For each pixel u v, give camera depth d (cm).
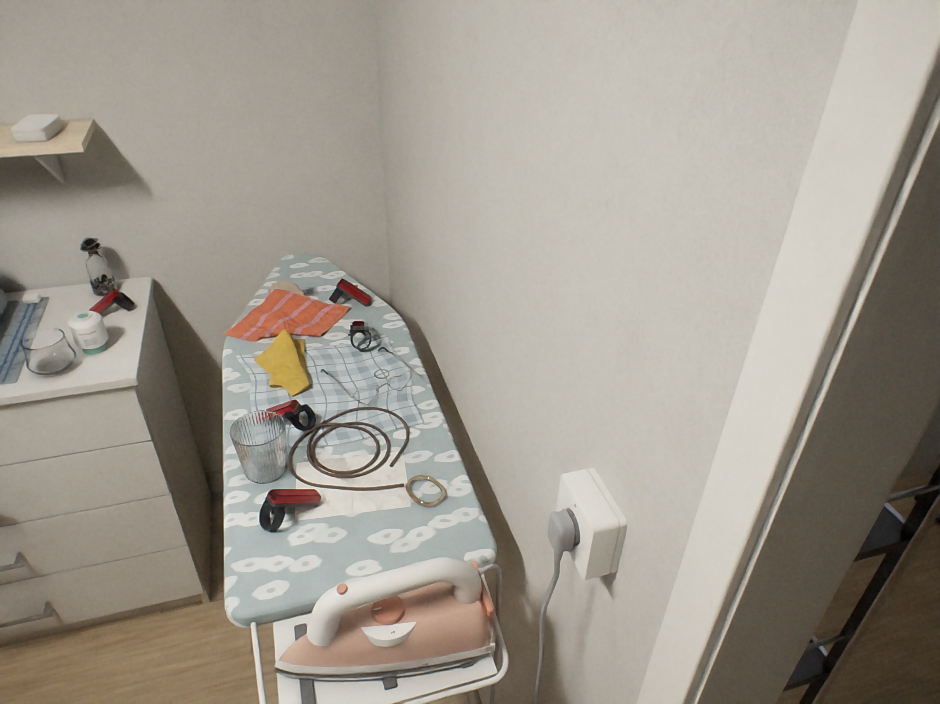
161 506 163.8
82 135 143.1
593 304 68.5
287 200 176.6
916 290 37.2
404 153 148.8
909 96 30.7
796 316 39.6
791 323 40.1
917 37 29.9
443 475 111.9
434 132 120.3
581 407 75.5
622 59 56.0
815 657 102.3
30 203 159.0
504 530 115.8
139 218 168.2
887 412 43.2
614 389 66.8
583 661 87.6
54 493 152.7
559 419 82.6
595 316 68.5
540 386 87.3
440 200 123.7
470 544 100.6
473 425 125.8
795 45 38.1
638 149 55.8
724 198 46.2
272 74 158.7
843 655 97.5
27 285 169.4
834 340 38.1
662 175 53.0
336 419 122.6
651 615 66.6
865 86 32.8
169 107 156.3
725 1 43.1
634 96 55.1
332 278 164.7
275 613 91.5
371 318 150.5
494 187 92.9
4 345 148.3
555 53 68.1
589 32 60.7
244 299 188.8
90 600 174.2
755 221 43.5
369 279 196.8
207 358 195.8
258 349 139.8
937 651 184.0
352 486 109.4
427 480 110.8
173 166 163.7
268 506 102.5
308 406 119.8
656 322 57.2
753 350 43.8
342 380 131.9
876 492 48.6
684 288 52.4
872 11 31.8
